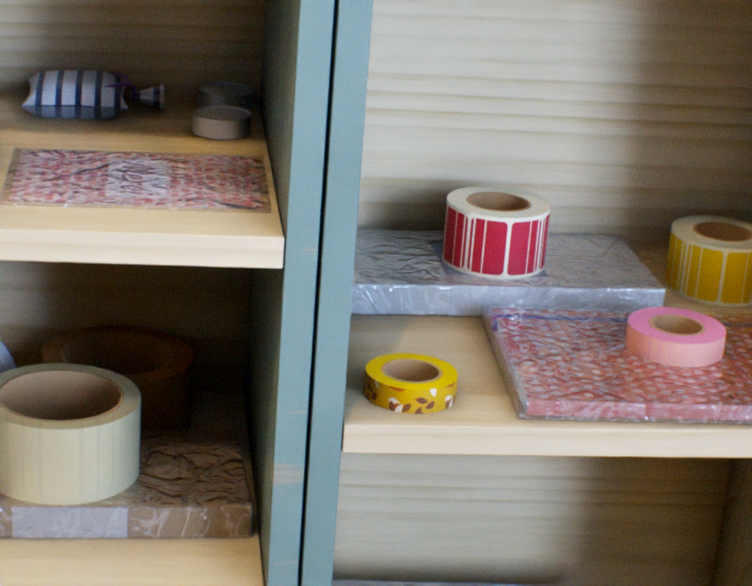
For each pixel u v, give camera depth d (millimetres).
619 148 1262
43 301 1253
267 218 975
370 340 1110
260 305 1143
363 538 1350
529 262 1174
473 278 1168
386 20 1210
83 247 935
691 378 1060
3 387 1090
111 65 1199
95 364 1247
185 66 1206
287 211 942
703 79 1251
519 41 1226
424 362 1043
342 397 983
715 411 1027
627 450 1016
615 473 1355
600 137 1258
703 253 1209
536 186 1265
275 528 1007
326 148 944
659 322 1112
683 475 1363
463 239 1170
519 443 1006
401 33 1215
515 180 1262
